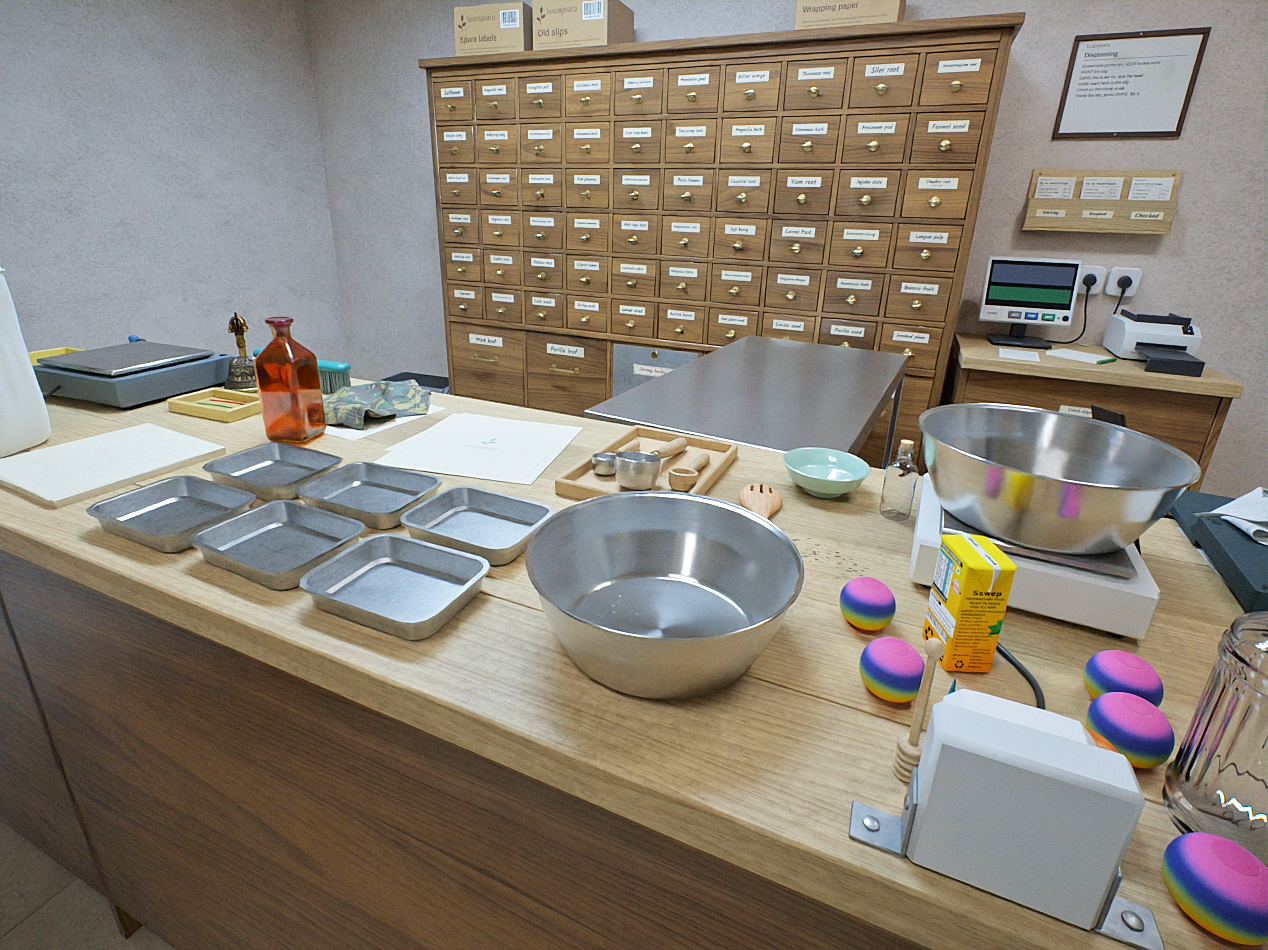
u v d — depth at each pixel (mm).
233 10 2648
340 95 3001
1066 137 1940
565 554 623
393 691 519
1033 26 1902
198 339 2726
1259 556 684
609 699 505
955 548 536
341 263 3314
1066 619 605
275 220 2970
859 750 464
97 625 784
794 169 1985
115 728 858
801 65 1872
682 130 2066
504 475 915
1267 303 1873
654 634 579
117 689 817
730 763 449
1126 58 1835
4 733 1061
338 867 714
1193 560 745
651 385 1436
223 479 837
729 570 643
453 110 2384
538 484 894
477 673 528
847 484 841
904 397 2032
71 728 926
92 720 883
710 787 430
